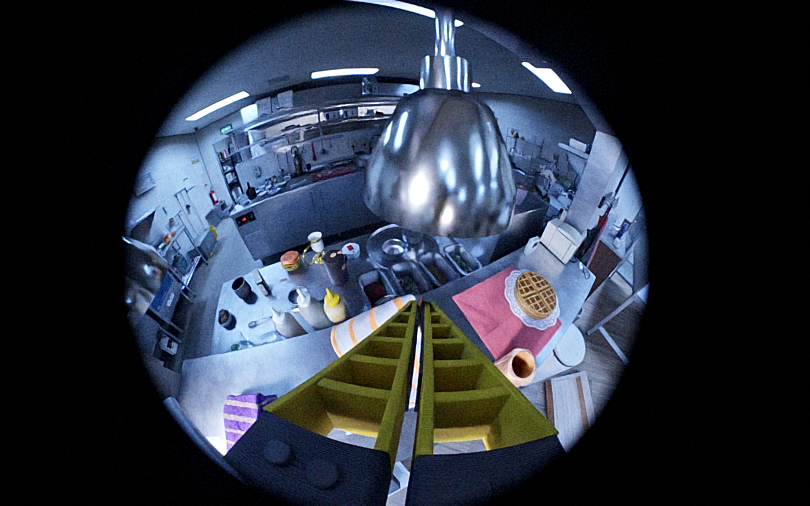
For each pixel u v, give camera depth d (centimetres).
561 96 127.5
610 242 81.7
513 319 42.4
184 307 152.1
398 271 70.4
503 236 62.7
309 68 153.4
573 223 55.7
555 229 56.4
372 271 65.8
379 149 12.5
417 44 108.5
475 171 9.7
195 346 115.6
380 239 94.4
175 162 157.5
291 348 40.3
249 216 158.6
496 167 9.8
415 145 10.2
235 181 417.0
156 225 127.2
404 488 52.3
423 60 7.8
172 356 97.2
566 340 63.6
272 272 81.3
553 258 58.6
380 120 398.8
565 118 159.3
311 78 202.6
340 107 336.8
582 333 64.6
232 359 35.1
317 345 41.4
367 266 81.6
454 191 10.3
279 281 76.9
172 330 121.8
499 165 9.8
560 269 53.7
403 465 66.0
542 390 85.5
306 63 132.8
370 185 14.0
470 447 69.4
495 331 40.9
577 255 67.9
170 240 131.2
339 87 247.6
